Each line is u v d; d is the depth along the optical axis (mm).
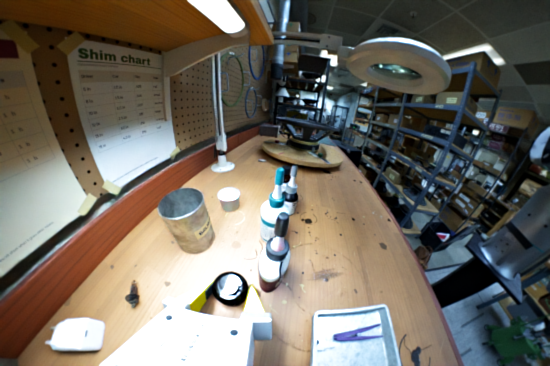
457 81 444
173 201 194
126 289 98
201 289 119
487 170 608
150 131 222
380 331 92
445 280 206
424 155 1103
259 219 288
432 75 97
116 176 159
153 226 217
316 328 102
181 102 289
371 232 270
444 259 845
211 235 212
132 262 138
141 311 85
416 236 1239
